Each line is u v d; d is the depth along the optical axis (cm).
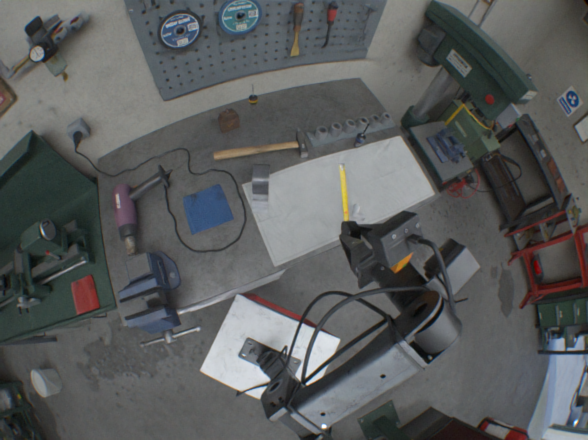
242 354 65.8
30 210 61.6
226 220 70.6
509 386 129.7
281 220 73.1
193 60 58.3
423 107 98.2
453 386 133.8
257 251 69.8
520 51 88.2
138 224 68.9
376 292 27.2
